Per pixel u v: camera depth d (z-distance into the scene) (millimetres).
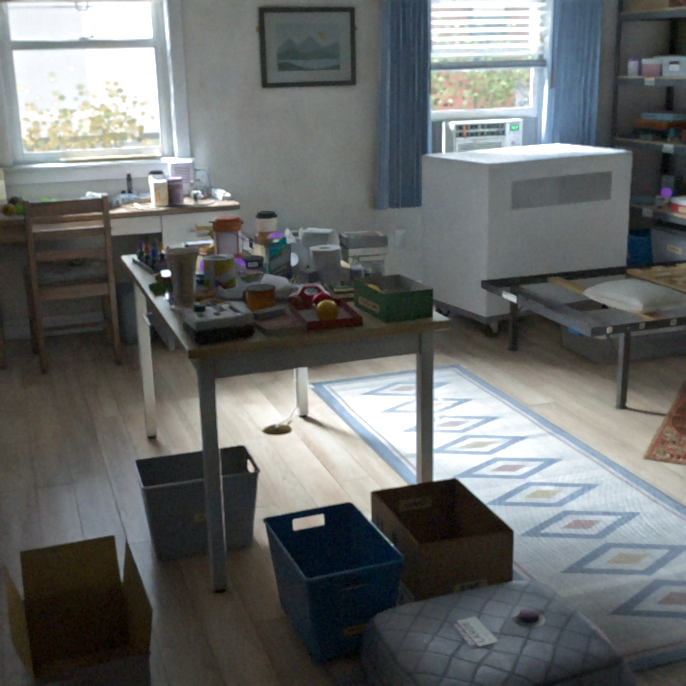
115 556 2530
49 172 5324
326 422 4128
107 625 2538
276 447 3875
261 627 2647
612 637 2554
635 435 3908
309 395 4466
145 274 3489
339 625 2455
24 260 5413
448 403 4307
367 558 2672
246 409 4306
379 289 2931
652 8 5907
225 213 5089
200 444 3924
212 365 2634
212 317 2599
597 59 6079
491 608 2321
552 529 3142
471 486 3470
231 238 3553
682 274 4988
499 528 2601
